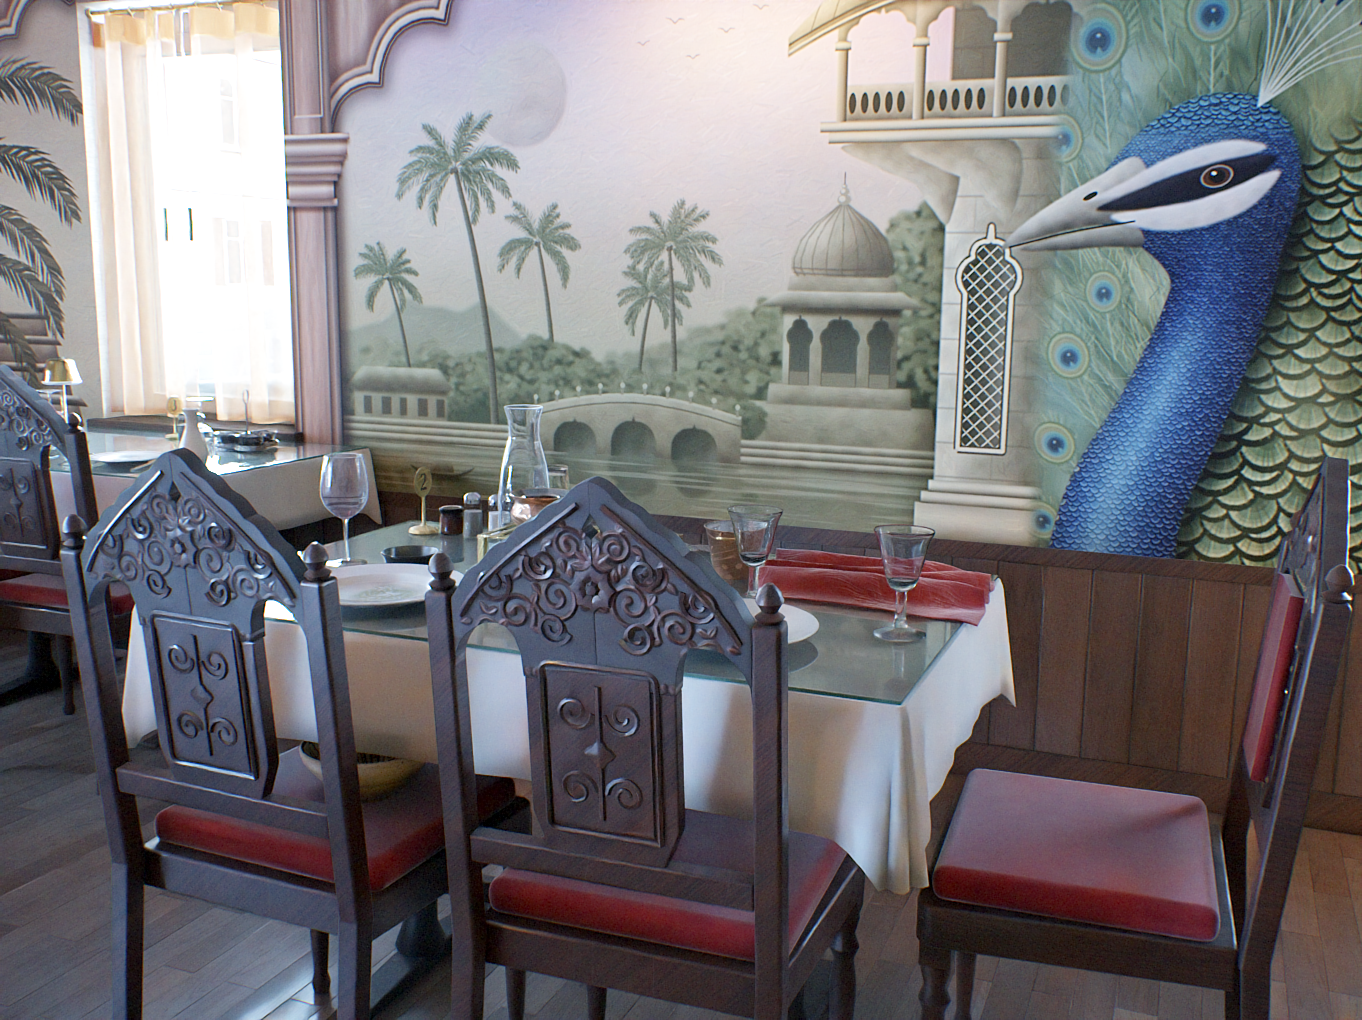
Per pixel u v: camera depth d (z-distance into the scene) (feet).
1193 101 9.490
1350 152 9.168
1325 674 5.033
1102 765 10.486
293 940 8.080
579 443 11.816
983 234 10.194
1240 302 9.585
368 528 12.835
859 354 10.717
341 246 12.437
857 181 10.497
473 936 5.393
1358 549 9.551
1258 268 9.504
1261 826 5.504
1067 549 10.337
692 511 11.503
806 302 10.815
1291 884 9.026
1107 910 5.508
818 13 10.401
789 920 5.275
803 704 5.249
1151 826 6.208
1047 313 10.108
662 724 4.828
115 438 12.971
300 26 12.221
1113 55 9.641
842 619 6.427
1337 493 5.391
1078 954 5.544
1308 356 9.473
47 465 9.961
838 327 10.747
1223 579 9.917
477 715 5.831
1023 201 10.043
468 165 11.791
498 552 4.867
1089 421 10.119
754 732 4.681
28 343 14.140
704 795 5.467
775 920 4.858
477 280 11.944
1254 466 9.726
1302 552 5.650
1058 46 9.773
